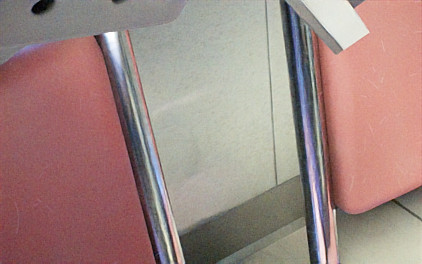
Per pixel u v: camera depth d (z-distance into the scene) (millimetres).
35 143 394
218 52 1285
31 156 394
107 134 413
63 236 415
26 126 389
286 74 1380
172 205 1366
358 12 547
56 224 411
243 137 1387
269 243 1517
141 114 431
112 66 416
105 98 409
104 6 94
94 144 411
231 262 1487
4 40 90
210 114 1329
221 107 1335
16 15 88
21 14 88
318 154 582
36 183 400
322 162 585
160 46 1224
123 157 424
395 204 1571
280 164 1461
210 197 1404
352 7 150
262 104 1379
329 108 575
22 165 393
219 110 1335
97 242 427
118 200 427
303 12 133
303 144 581
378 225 1532
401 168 605
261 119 1392
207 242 1445
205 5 1236
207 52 1274
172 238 465
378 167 596
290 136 1445
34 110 389
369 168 592
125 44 415
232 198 1433
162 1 99
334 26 142
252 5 1283
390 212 1555
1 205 393
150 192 448
